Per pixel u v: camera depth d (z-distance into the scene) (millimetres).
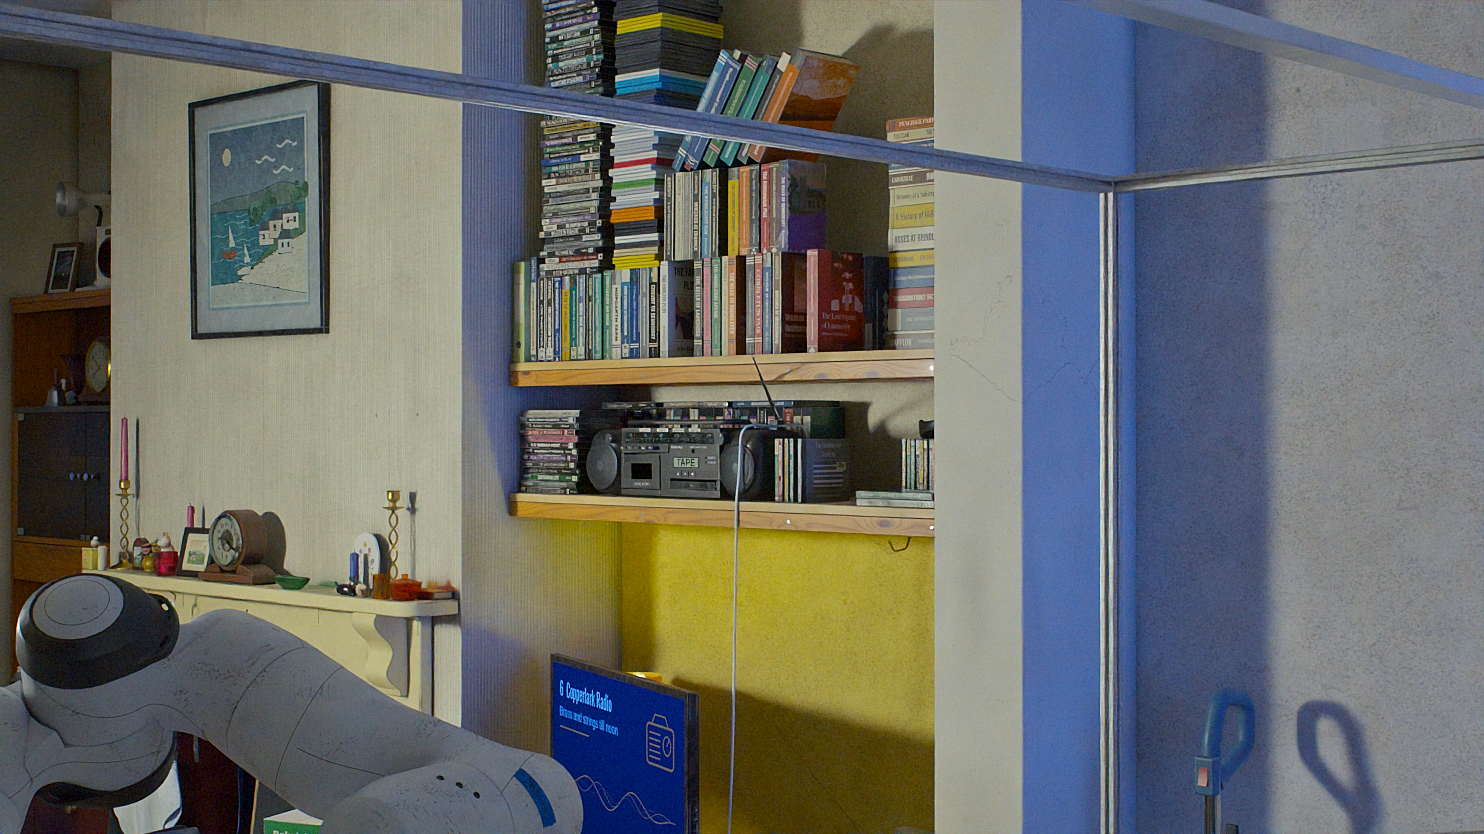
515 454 4483
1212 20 1489
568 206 4369
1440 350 3291
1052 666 3512
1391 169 3353
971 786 3529
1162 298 3667
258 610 4887
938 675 3583
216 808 5400
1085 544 3585
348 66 1625
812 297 3856
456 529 4386
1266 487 3514
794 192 3920
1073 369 3562
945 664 3572
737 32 4447
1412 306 3326
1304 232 3466
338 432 4710
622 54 4257
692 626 4537
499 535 4449
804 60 3880
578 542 4613
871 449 4162
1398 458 3341
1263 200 3522
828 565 4245
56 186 6554
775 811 4350
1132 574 3690
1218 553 3581
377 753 1556
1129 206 3691
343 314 4698
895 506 3691
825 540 4251
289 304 4848
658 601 4617
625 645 4696
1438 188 3295
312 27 4797
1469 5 3260
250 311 4972
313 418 4784
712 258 4048
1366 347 3383
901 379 4078
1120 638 2406
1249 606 3537
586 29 4336
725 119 1931
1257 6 3533
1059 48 3538
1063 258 3543
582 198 4326
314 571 4777
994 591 3496
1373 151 2166
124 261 5436
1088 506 3592
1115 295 2403
